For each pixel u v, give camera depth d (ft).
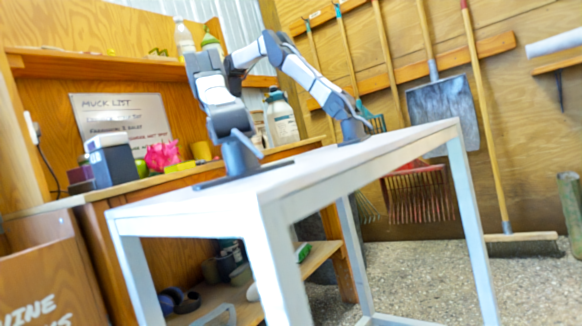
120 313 2.413
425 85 6.095
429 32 6.331
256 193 1.136
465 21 5.813
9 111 2.584
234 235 1.271
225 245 5.064
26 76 3.484
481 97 5.709
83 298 2.289
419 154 2.259
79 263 2.302
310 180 1.358
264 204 1.161
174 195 2.037
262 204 1.154
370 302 4.134
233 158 1.984
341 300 5.603
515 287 4.731
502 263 5.486
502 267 5.361
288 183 1.259
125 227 2.004
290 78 8.190
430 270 5.871
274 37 3.342
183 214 1.501
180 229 1.548
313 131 8.155
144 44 4.808
